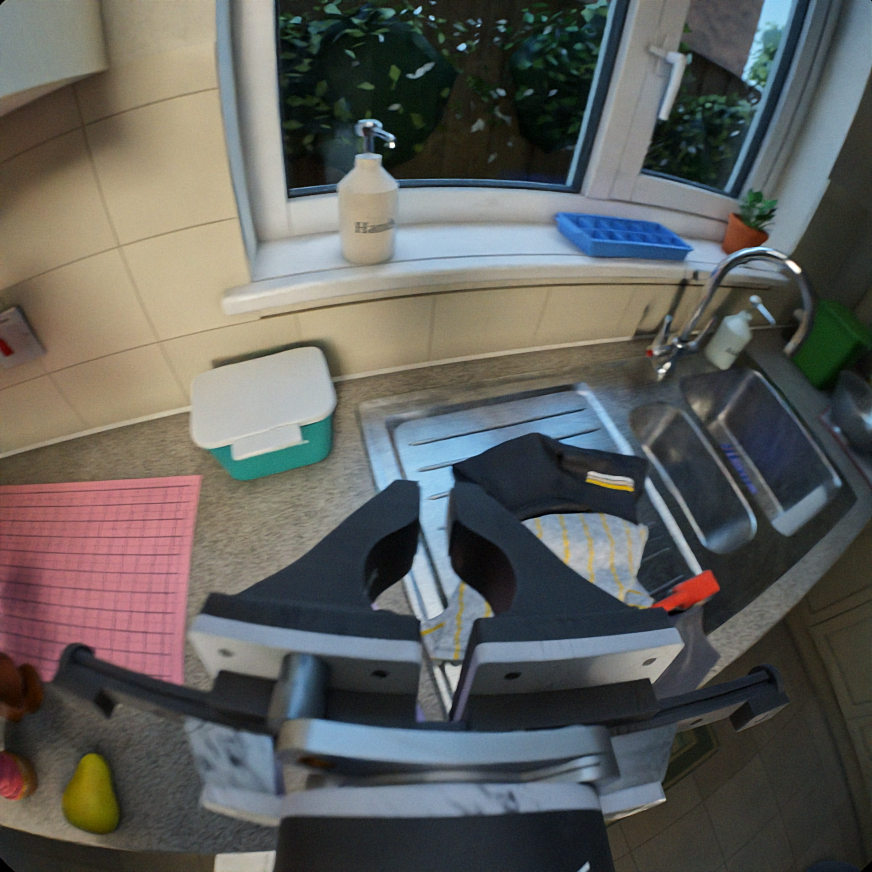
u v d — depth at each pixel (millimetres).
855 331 657
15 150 194
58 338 380
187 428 544
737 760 907
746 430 841
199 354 500
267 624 62
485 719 62
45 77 115
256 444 412
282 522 473
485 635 66
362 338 583
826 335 728
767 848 632
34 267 298
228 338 500
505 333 669
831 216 627
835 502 563
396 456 551
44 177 236
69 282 337
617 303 690
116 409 508
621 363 725
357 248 471
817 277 827
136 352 454
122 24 167
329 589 83
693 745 966
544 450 567
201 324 466
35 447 479
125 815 218
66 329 378
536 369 690
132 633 352
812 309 457
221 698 58
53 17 92
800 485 700
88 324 390
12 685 222
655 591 455
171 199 330
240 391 454
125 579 390
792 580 463
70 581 369
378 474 526
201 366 517
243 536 455
